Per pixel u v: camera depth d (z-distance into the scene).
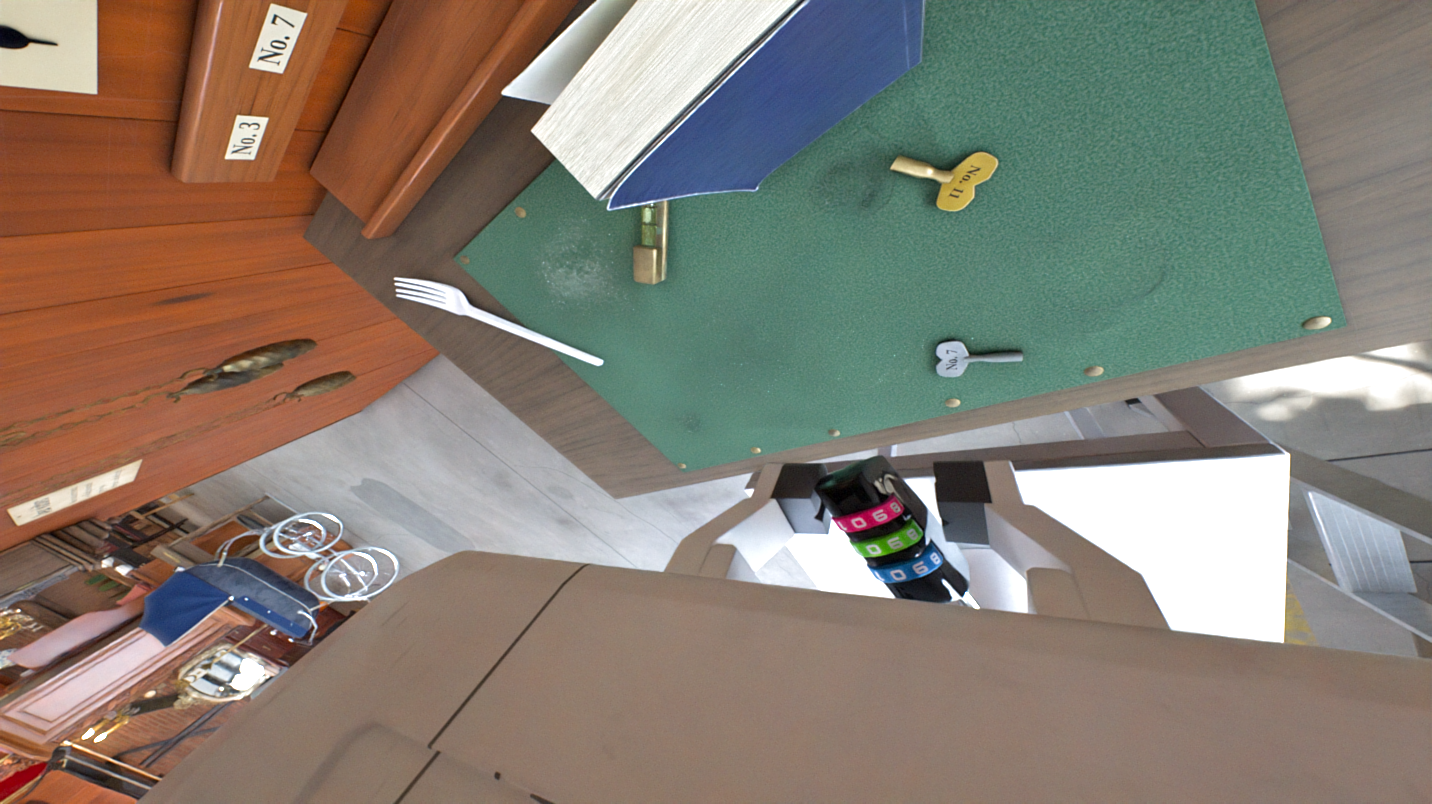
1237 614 0.370
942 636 0.058
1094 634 0.053
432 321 0.482
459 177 0.356
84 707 2.950
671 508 2.055
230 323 0.600
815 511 0.104
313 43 0.267
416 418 2.271
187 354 0.625
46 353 0.454
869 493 0.094
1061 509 0.358
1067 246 0.255
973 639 0.056
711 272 0.336
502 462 2.282
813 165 0.269
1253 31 0.186
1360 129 0.196
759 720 0.055
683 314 0.369
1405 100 0.187
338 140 0.357
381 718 0.072
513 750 0.061
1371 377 0.906
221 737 0.071
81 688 2.974
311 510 3.937
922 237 0.276
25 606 6.131
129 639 3.189
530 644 0.076
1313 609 1.305
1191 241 0.236
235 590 3.256
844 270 0.304
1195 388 0.363
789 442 0.425
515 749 0.061
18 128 0.244
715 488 1.849
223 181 0.336
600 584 0.084
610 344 0.417
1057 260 0.261
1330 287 0.230
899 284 0.298
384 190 0.374
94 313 0.431
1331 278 0.228
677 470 0.515
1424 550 1.095
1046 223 0.251
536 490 2.360
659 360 0.410
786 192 0.284
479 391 1.939
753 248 0.314
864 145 0.255
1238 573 0.344
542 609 0.082
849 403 0.374
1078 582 0.065
